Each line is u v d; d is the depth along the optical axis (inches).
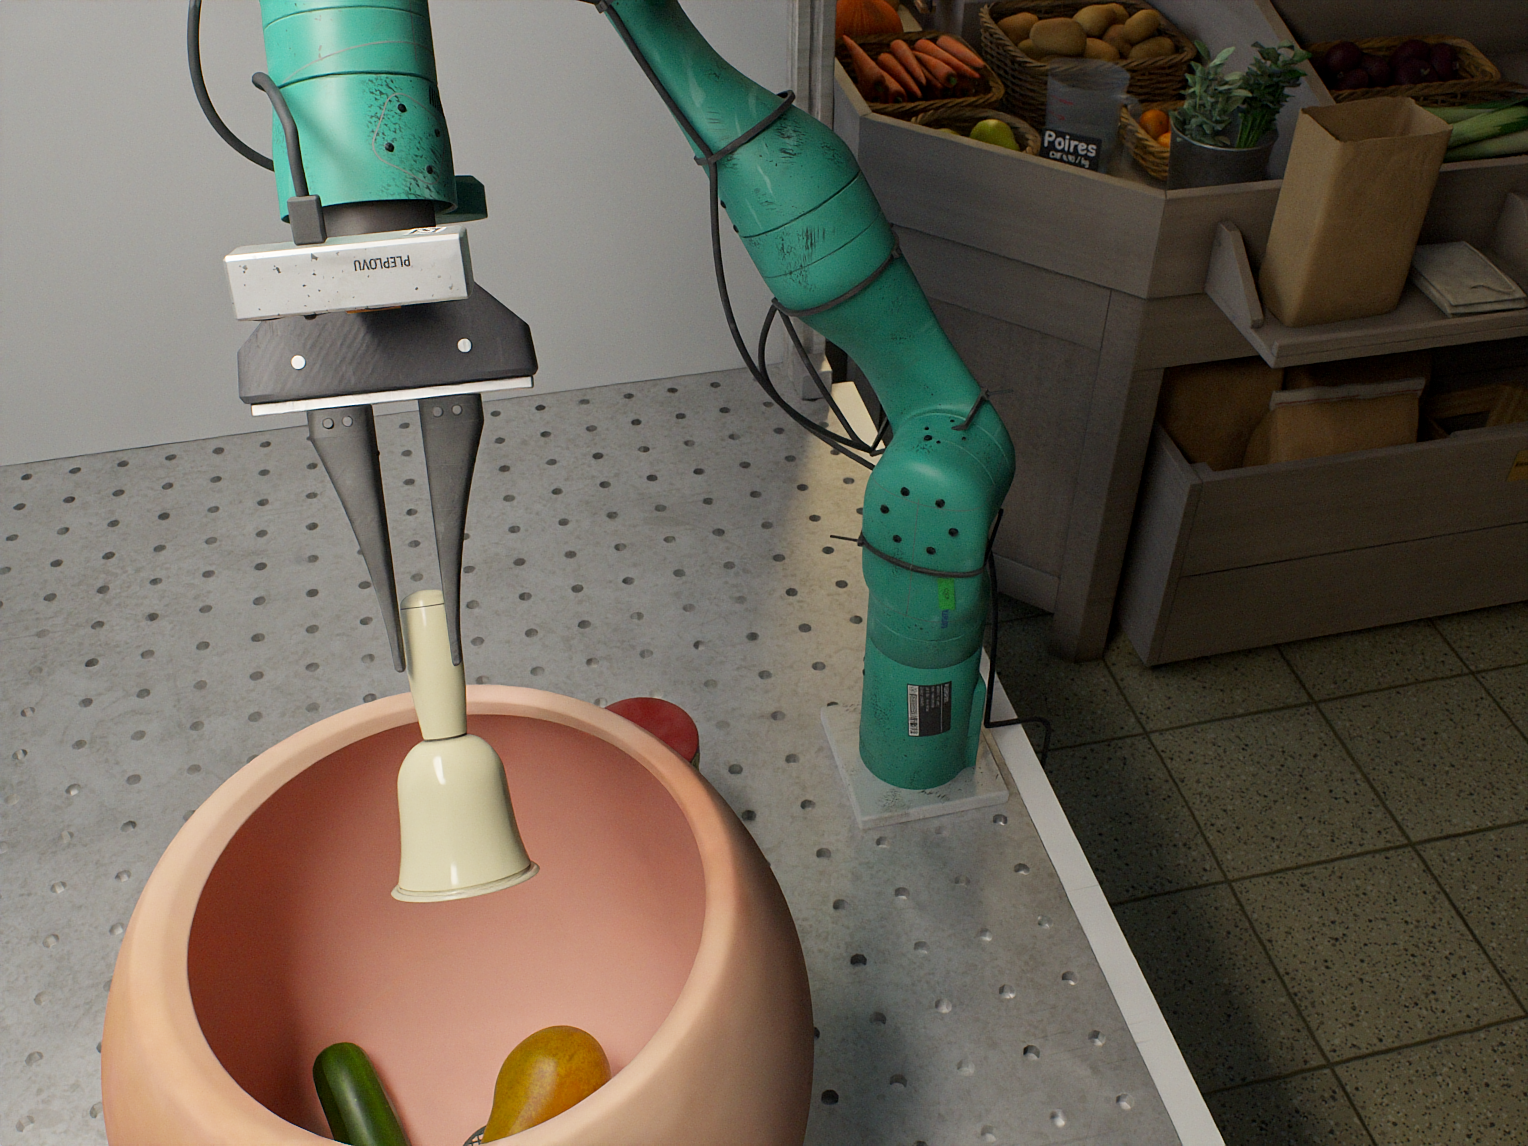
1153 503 87.29
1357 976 78.55
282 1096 37.56
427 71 24.09
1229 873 83.72
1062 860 46.25
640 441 62.57
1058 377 84.27
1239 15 85.79
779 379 66.14
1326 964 79.13
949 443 39.84
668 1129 27.21
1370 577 91.31
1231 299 75.03
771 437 62.83
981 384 87.58
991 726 48.99
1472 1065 74.51
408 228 24.03
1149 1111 39.71
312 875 38.10
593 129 57.68
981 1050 41.11
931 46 92.33
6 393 59.00
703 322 64.72
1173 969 78.92
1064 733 91.80
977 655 44.61
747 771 48.81
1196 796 88.00
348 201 23.25
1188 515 83.83
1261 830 86.06
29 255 55.53
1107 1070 40.64
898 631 43.18
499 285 61.18
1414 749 90.85
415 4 23.82
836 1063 40.80
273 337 24.07
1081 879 45.70
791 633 53.78
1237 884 83.14
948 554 40.55
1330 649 97.52
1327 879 83.39
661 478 60.66
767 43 57.04
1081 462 86.64
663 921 39.94
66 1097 39.75
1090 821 86.55
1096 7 93.33
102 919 44.17
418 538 57.71
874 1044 41.25
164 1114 26.76
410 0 23.71
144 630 53.70
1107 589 92.37
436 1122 38.47
